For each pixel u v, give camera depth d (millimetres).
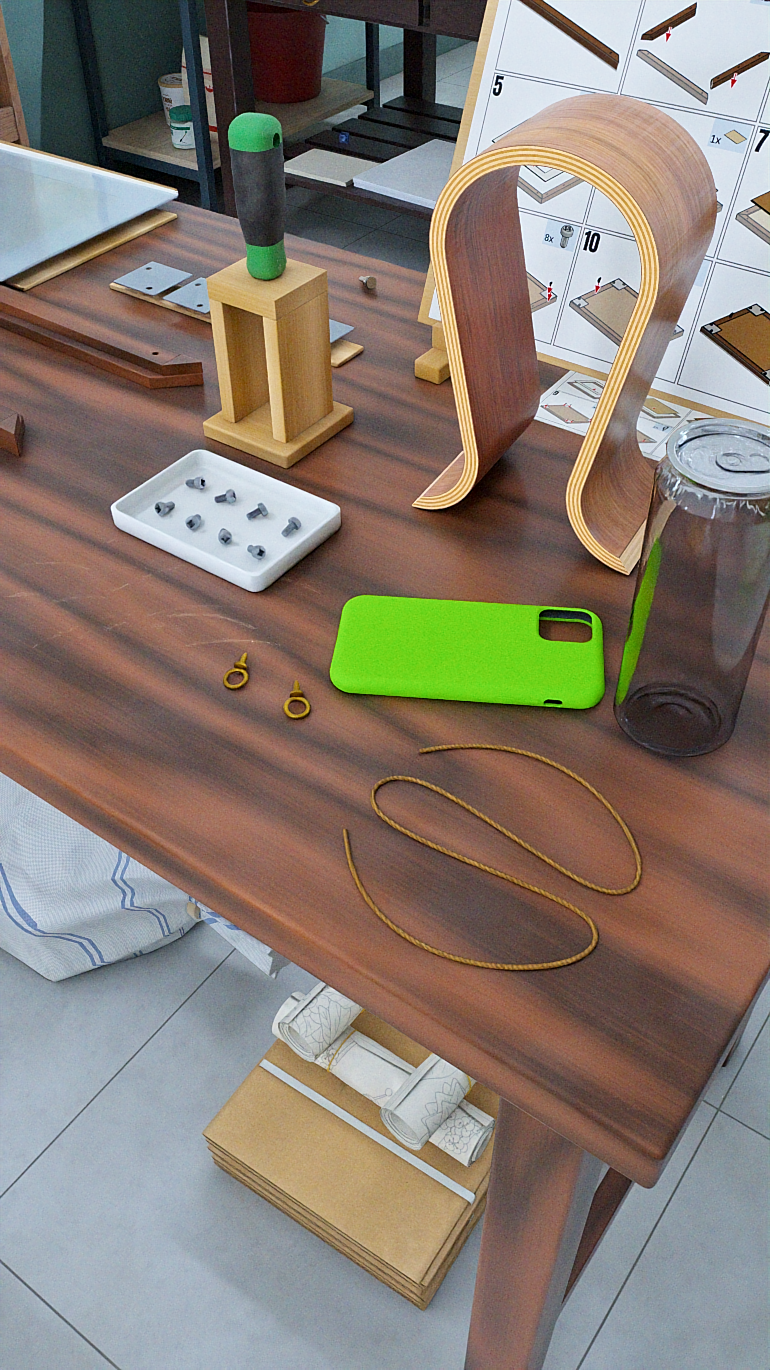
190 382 898
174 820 583
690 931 532
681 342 800
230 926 1388
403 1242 1127
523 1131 585
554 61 798
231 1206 1244
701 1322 1152
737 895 546
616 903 544
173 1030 1399
